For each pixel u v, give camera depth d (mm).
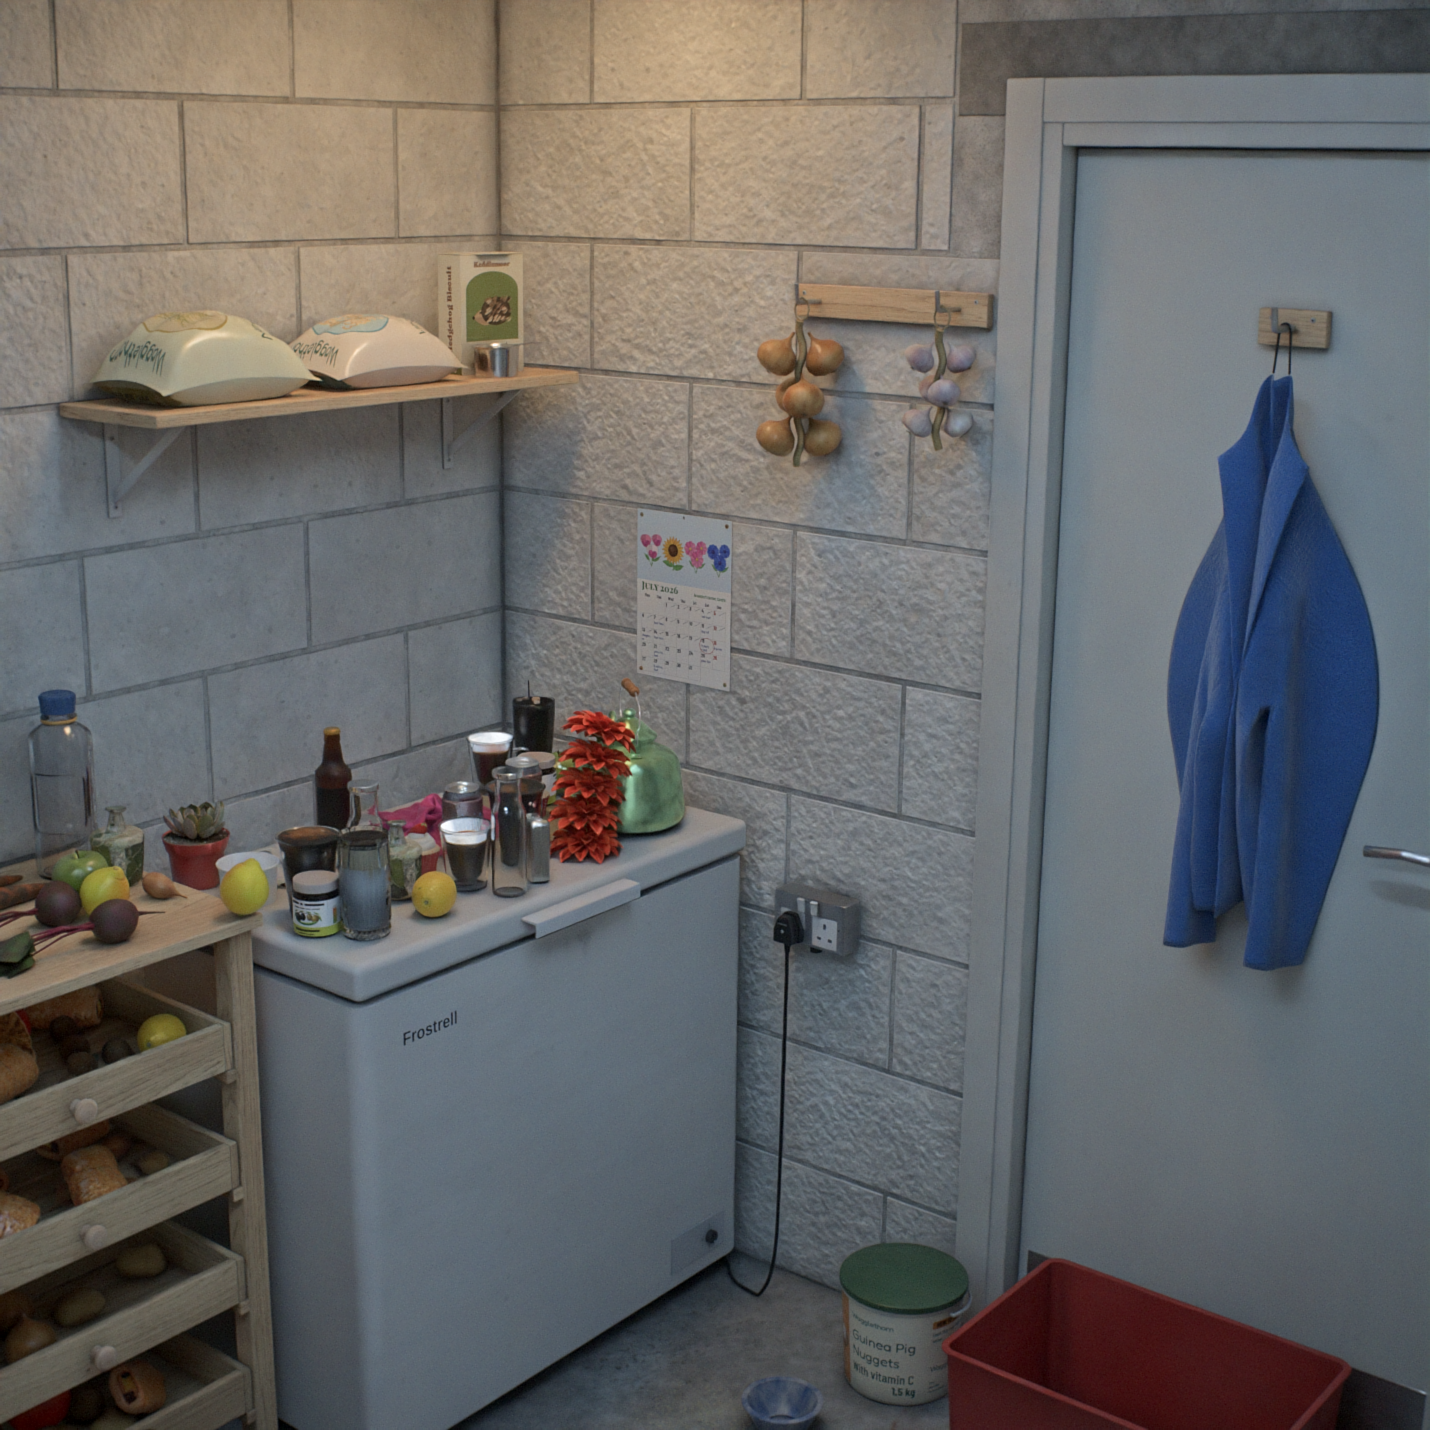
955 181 3092
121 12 3010
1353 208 2744
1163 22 2834
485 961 3056
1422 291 2706
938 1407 3304
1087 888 3204
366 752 3648
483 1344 3193
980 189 3068
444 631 3753
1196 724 2917
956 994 3364
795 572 3419
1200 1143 3158
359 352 3219
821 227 3257
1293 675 2851
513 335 3550
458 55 3551
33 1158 3031
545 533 3760
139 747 3255
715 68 3330
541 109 3585
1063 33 2932
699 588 3550
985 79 3025
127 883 2868
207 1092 3132
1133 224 2951
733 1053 3607
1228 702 2855
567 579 3746
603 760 3283
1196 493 2967
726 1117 3621
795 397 3195
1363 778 2881
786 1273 3713
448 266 3460
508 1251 3206
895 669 3323
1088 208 2991
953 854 3317
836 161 3216
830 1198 3618
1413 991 2893
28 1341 2790
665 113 3411
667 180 3434
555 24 3526
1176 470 2980
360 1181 2938
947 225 3112
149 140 3086
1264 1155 3091
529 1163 3212
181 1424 2959
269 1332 3066
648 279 3499
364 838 2935
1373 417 2780
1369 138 2671
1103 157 2961
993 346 3100
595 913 3182
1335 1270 3049
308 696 3519
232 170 3216
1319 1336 3085
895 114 3133
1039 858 3248
